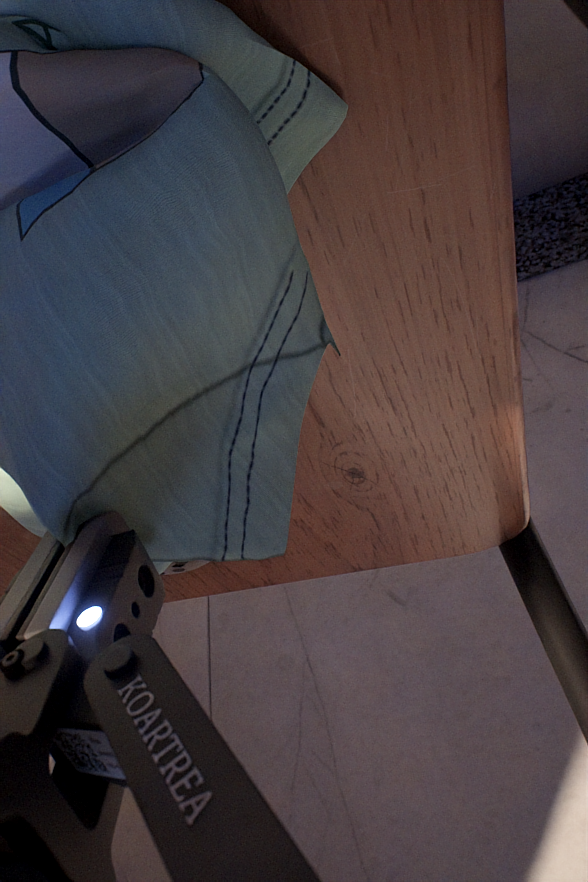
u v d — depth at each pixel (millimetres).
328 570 434
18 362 155
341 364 269
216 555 178
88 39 157
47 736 109
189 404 167
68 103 152
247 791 83
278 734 668
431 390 284
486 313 247
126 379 153
